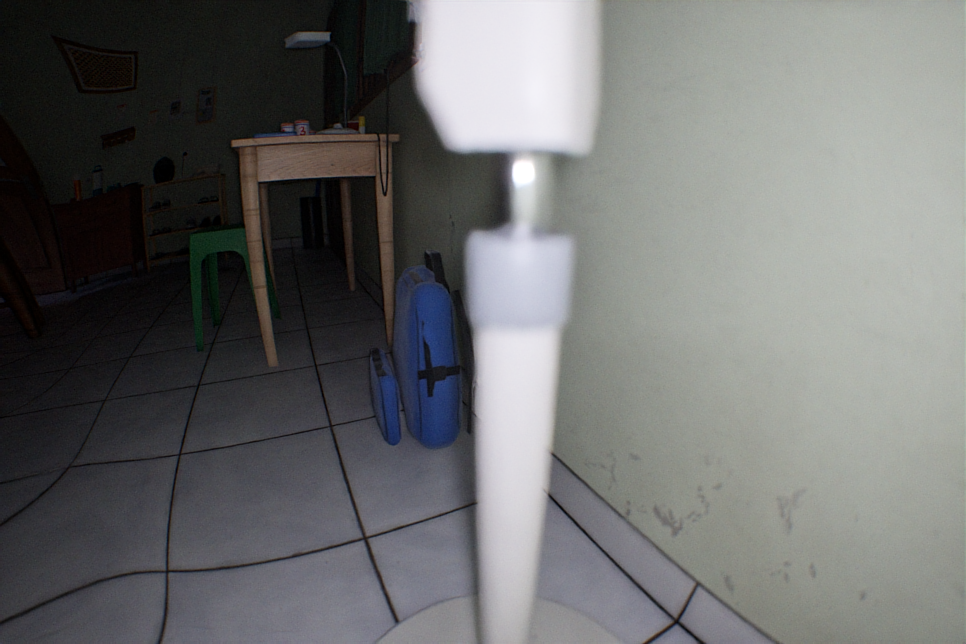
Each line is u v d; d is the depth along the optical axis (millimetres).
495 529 233
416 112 1157
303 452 887
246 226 1133
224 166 3190
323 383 1212
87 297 2165
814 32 239
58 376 1028
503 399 202
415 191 1251
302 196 3638
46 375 1023
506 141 153
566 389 691
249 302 2011
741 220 375
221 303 1992
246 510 690
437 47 142
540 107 141
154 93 2532
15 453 652
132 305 1953
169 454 804
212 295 1608
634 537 579
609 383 592
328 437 950
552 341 201
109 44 2148
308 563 598
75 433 751
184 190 3057
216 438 899
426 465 873
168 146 2834
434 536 684
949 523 197
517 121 146
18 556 449
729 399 416
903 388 239
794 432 348
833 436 309
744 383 398
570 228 620
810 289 321
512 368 196
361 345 1504
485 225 866
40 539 471
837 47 225
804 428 338
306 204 3499
